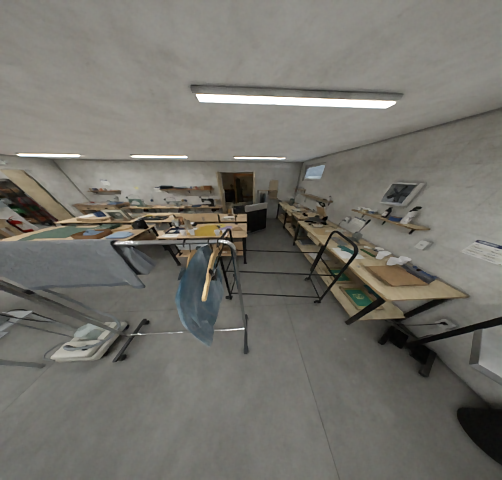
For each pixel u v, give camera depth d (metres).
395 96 0.744
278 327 1.469
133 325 1.480
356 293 1.726
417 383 1.074
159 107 0.901
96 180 4.077
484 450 0.802
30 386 1.047
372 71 0.586
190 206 4.548
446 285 1.139
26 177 3.414
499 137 0.895
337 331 1.434
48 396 1.000
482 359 0.533
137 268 0.596
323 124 1.171
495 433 0.758
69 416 0.917
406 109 0.907
